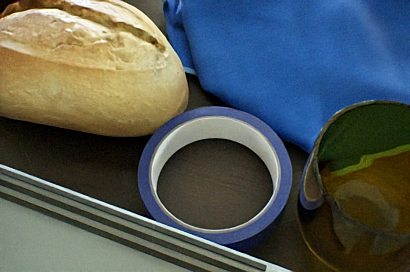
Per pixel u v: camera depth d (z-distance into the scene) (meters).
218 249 0.255
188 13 0.393
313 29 0.391
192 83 0.397
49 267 0.268
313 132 0.359
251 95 0.371
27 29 0.324
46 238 0.270
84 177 0.359
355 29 0.386
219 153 0.366
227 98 0.374
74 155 0.368
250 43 0.390
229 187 0.353
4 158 0.368
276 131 0.363
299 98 0.371
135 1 0.440
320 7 0.396
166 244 0.258
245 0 0.394
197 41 0.388
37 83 0.315
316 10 0.396
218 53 0.386
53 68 0.312
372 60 0.379
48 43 0.316
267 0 0.397
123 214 0.265
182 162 0.363
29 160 0.367
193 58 0.389
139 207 0.347
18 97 0.323
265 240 0.334
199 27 0.391
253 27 0.395
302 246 0.332
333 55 0.379
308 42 0.387
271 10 0.397
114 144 0.372
